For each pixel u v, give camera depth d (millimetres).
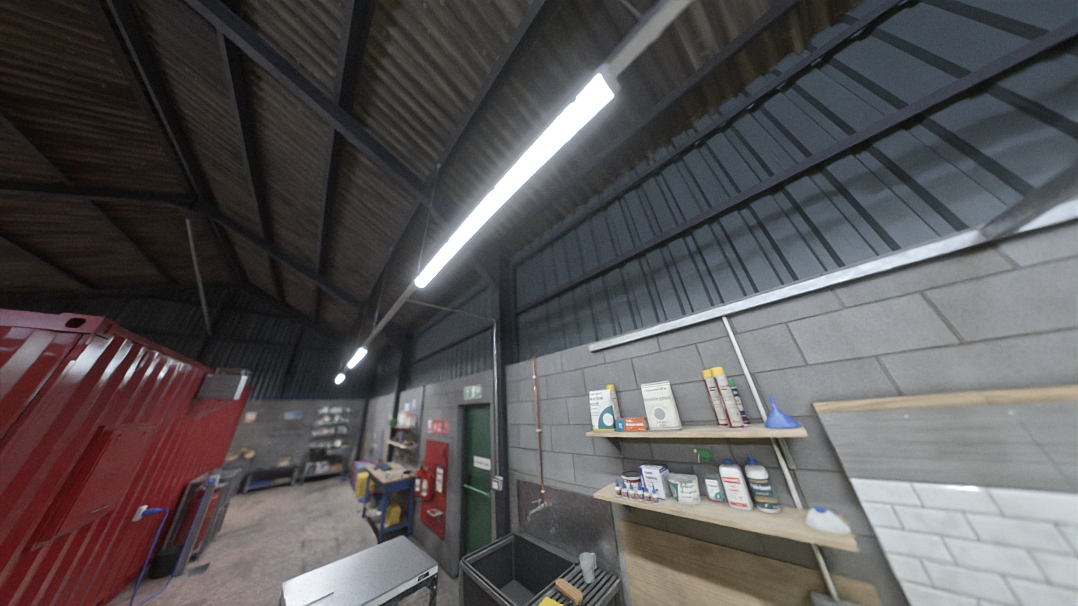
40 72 2381
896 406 787
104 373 1478
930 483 690
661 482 1215
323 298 6768
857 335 928
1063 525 526
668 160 2063
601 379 1828
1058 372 603
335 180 3365
